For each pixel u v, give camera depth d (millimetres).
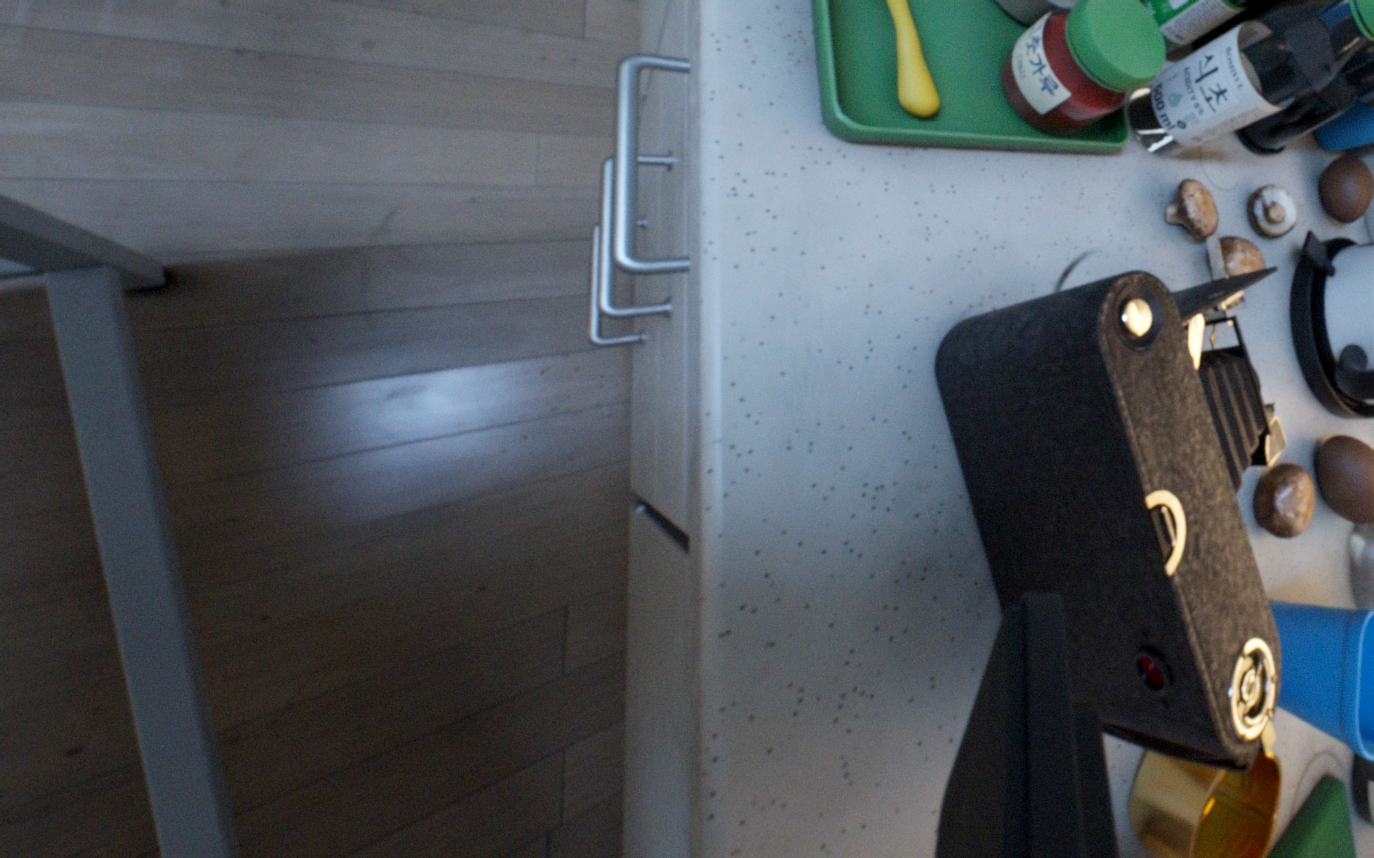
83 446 424
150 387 506
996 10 344
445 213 652
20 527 454
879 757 213
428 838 546
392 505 579
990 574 259
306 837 505
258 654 510
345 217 603
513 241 685
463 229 659
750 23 245
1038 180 336
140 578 426
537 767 601
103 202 512
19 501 456
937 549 245
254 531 523
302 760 512
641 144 677
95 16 531
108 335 441
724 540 197
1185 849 251
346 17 637
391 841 533
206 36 571
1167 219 402
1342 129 601
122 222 516
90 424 428
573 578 652
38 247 399
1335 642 311
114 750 458
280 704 511
